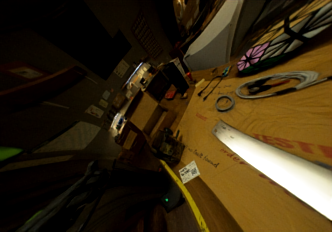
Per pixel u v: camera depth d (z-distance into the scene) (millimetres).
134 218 935
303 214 137
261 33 1241
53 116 1476
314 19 195
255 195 150
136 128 1861
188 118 370
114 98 1889
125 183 540
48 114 1459
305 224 136
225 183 168
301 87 184
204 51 658
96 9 1516
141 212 1002
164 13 1975
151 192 654
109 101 1821
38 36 1349
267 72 228
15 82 1348
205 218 171
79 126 1609
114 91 1850
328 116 162
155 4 2003
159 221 923
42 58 1367
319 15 194
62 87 1433
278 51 209
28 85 1241
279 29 211
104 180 210
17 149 327
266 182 150
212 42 592
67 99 1481
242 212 151
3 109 1368
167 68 386
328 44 209
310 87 184
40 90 1325
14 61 1328
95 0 1514
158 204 1006
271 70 226
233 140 186
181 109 439
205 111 315
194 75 505
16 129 1423
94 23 1483
